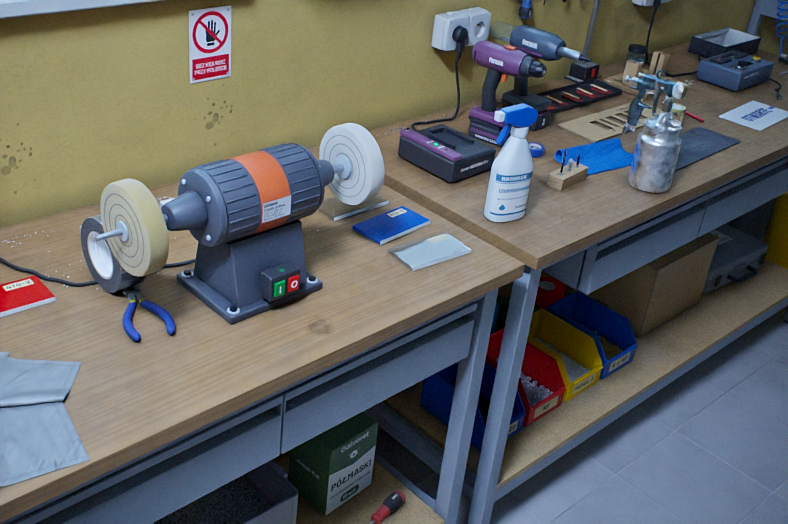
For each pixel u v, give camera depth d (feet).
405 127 7.827
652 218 7.330
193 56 6.287
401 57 7.698
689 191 7.290
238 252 5.091
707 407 9.661
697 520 8.255
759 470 8.906
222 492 6.771
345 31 7.146
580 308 9.350
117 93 6.021
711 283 10.276
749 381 10.123
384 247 6.039
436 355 5.949
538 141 7.839
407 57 7.748
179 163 6.592
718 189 7.922
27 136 5.729
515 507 8.150
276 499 6.649
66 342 4.863
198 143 6.632
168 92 6.280
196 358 4.847
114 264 5.111
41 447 4.192
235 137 6.841
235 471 5.031
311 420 5.312
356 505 7.092
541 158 7.536
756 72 9.474
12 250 5.577
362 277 5.693
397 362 5.671
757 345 10.746
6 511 3.933
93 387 4.577
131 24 5.885
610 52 9.878
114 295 5.272
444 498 6.989
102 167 6.178
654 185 7.109
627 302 9.409
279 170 5.082
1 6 5.193
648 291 9.188
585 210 6.792
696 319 9.858
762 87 9.597
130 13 5.849
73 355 4.776
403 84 7.855
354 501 7.125
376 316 5.340
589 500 8.319
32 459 4.125
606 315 9.134
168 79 6.237
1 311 5.000
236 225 4.921
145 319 5.101
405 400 8.221
